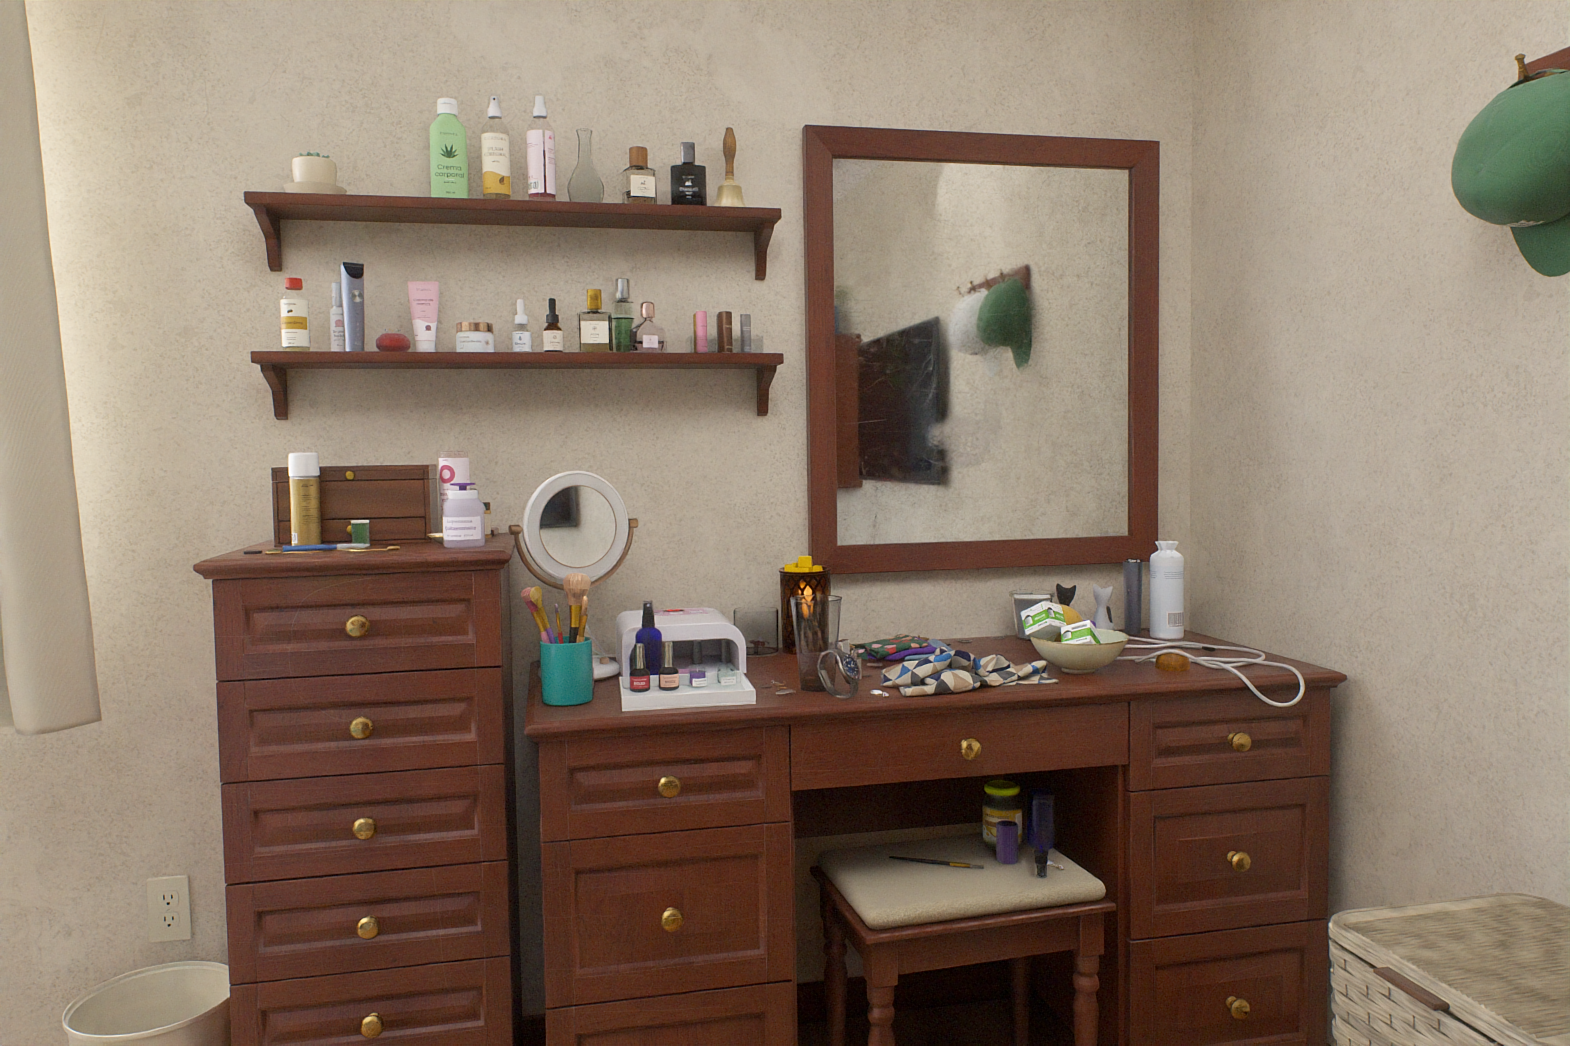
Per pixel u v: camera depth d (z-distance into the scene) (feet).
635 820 5.358
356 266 6.213
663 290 6.892
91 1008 6.032
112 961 6.429
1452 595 5.500
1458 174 4.894
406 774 5.442
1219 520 7.389
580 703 5.549
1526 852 5.123
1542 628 5.008
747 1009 5.524
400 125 6.524
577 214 6.387
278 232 6.360
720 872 5.476
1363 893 6.165
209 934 6.531
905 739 5.625
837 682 6.004
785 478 7.114
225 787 5.271
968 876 5.906
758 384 6.971
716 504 7.029
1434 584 5.610
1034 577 7.508
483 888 5.546
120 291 6.260
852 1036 7.126
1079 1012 5.854
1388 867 5.974
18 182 5.581
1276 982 6.155
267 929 5.366
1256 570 7.017
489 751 5.518
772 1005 5.549
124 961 6.442
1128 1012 5.991
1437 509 5.578
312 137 6.428
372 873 5.433
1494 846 5.297
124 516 6.323
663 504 6.959
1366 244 6.008
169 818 6.453
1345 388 6.194
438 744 5.466
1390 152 5.823
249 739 5.289
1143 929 5.962
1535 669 5.049
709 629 6.194
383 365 6.322
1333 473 6.307
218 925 6.538
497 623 5.495
